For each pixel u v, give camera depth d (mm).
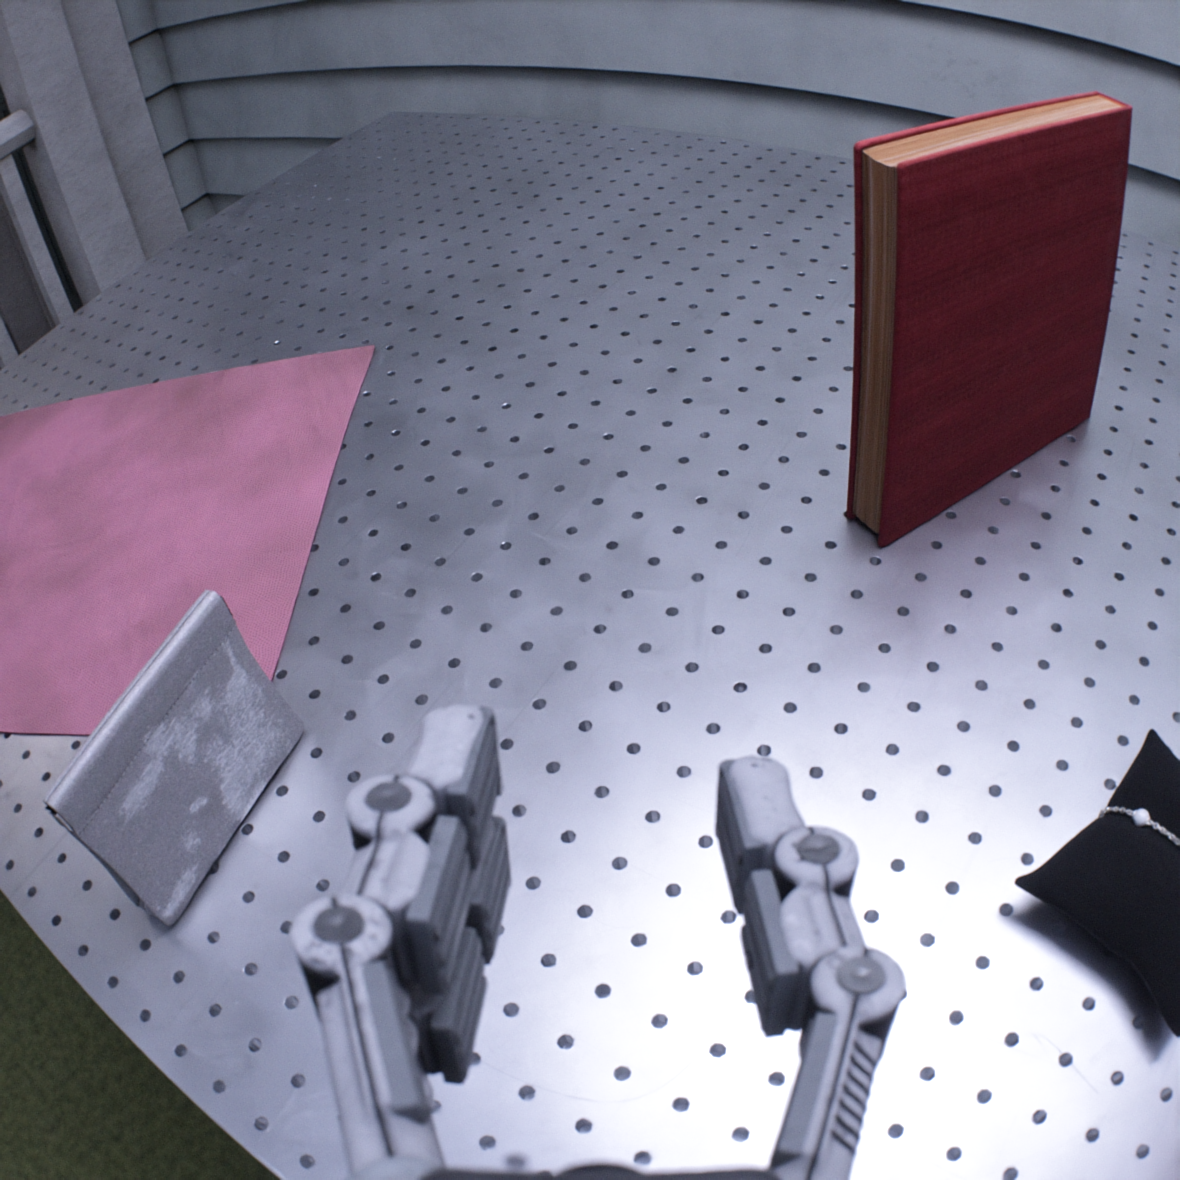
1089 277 443
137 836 360
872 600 458
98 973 368
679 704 434
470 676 463
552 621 480
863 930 343
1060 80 756
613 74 1080
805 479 525
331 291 769
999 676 414
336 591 517
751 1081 308
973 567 462
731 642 454
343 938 125
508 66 1156
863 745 402
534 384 624
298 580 526
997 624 434
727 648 452
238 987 360
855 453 466
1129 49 675
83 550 578
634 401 596
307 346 709
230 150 1597
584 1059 325
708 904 363
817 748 406
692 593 479
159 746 368
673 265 712
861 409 446
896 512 467
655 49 1010
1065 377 485
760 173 821
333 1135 311
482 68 1180
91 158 1411
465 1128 309
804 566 480
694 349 629
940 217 360
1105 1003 295
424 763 165
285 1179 297
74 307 2444
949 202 358
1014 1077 285
